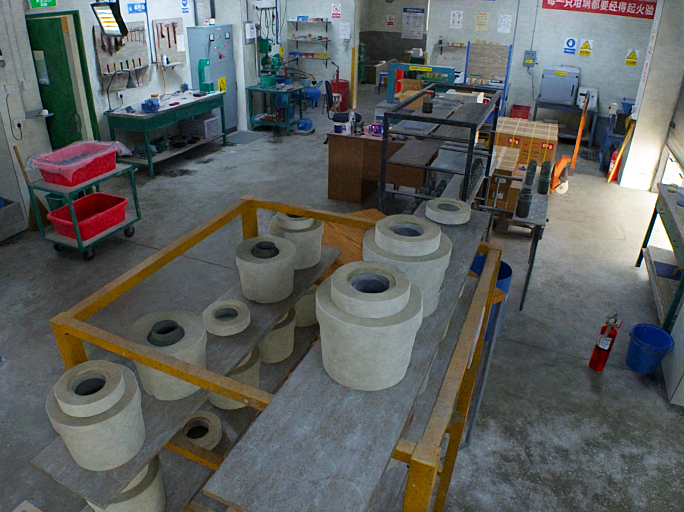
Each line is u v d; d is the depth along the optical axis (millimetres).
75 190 3908
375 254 961
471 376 1549
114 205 4648
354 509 637
